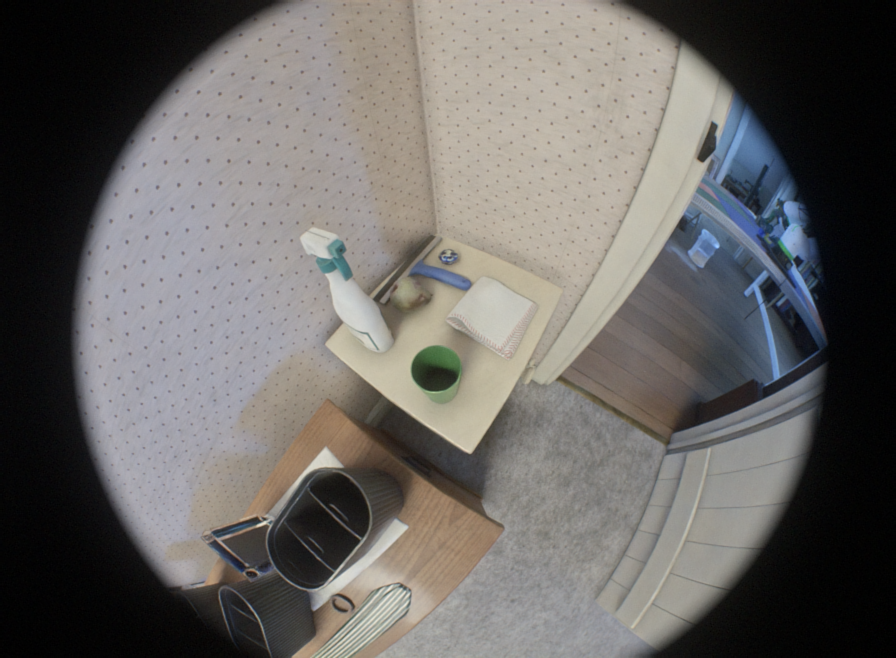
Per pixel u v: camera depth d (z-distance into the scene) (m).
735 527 0.187
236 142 0.155
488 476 0.857
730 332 1.061
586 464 0.837
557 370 0.883
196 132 0.098
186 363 0.225
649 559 0.424
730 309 1.165
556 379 1.034
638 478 0.761
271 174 0.230
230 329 0.290
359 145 0.320
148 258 0.122
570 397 0.990
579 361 1.070
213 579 0.208
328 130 0.255
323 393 0.593
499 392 0.425
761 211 1.776
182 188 0.126
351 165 0.336
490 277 0.534
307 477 0.273
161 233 0.127
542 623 0.468
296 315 0.412
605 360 1.061
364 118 0.287
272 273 0.323
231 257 0.243
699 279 1.328
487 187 0.473
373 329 0.397
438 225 0.665
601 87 0.176
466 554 0.342
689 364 0.993
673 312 1.177
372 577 0.312
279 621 0.147
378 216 0.466
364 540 0.229
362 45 0.169
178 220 0.143
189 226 0.162
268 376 0.403
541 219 0.461
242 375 0.342
